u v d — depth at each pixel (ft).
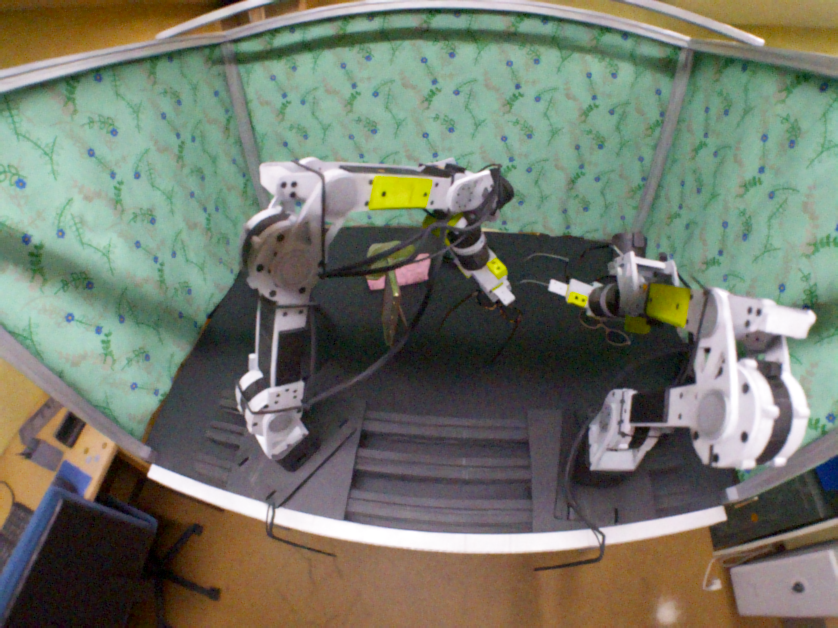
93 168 1.275
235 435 1.818
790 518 2.102
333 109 2.708
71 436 2.023
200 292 2.577
